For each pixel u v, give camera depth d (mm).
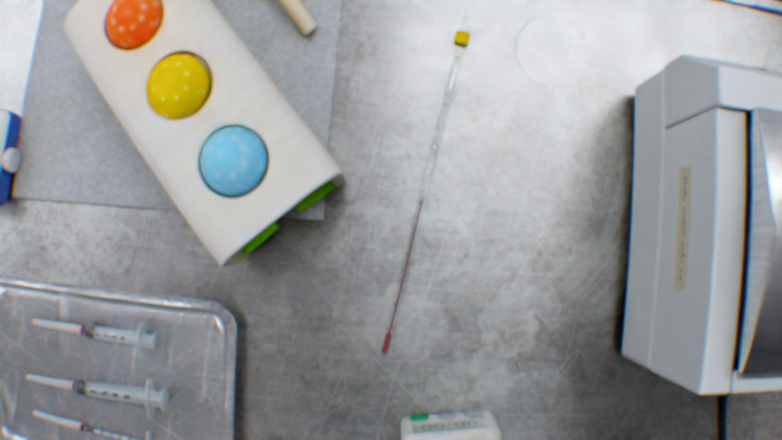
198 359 553
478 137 564
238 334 556
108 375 552
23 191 556
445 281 559
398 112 565
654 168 497
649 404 556
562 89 567
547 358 557
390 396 555
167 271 557
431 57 567
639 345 499
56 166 557
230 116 461
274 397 554
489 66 567
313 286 558
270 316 557
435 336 557
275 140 461
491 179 563
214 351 554
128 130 473
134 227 559
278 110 469
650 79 511
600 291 560
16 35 566
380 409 554
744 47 571
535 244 561
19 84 564
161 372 552
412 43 567
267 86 474
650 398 556
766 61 570
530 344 557
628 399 556
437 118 565
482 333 558
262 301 557
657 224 484
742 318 379
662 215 475
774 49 571
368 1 569
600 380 557
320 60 563
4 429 545
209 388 552
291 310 557
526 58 568
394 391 555
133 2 447
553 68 568
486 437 489
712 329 380
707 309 383
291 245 559
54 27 563
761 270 355
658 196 485
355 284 558
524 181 563
